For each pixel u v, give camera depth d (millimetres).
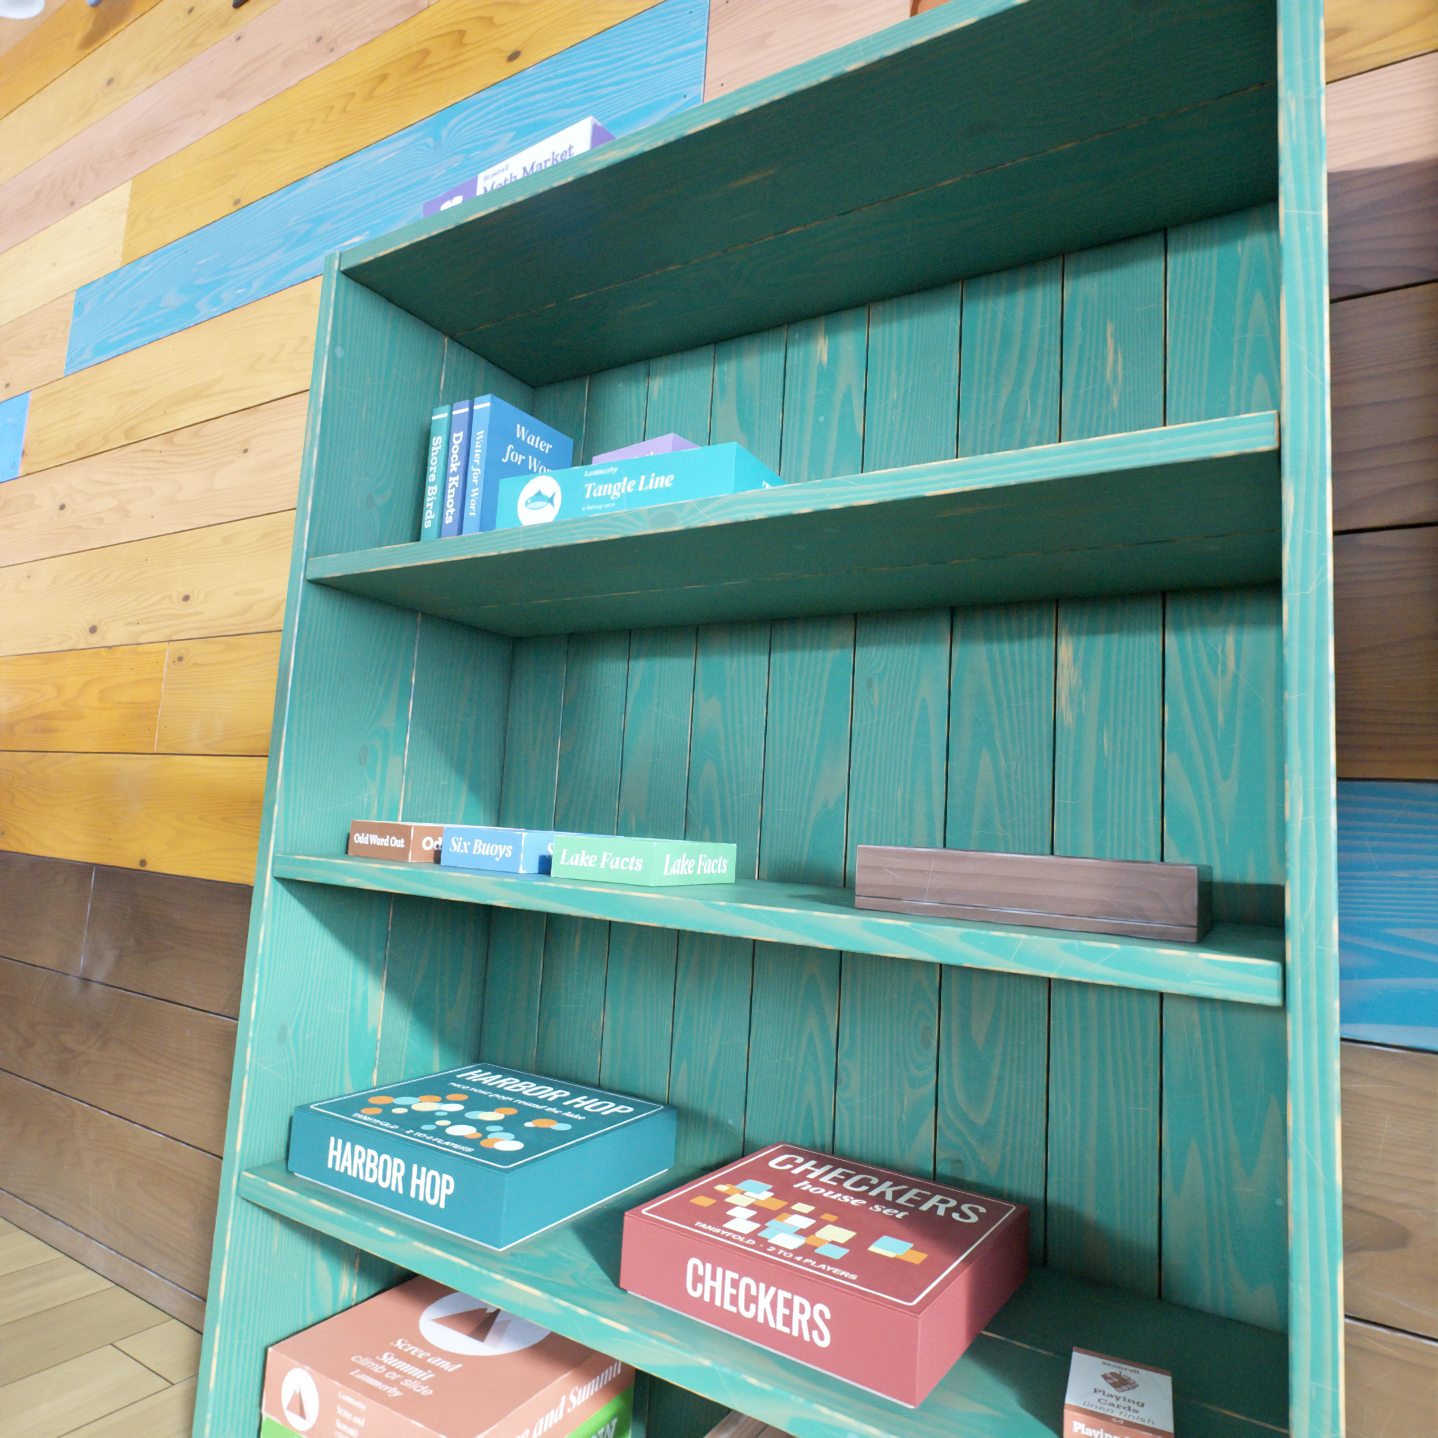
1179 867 646
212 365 1927
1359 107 903
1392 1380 772
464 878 901
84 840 1951
